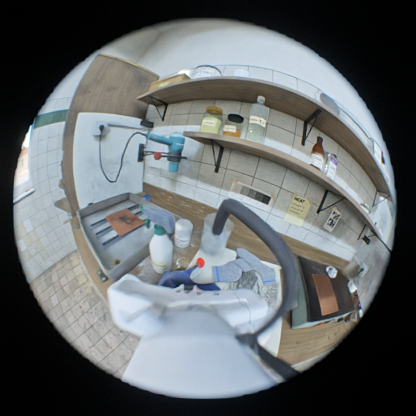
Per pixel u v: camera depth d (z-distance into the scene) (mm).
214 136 344
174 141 461
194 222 637
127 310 57
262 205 544
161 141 412
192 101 473
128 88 309
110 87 199
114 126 393
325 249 416
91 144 319
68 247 641
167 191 748
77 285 430
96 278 192
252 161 493
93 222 387
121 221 443
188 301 80
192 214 714
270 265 422
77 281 468
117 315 51
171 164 534
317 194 384
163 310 71
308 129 291
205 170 610
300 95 139
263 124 300
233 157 524
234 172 551
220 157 547
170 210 698
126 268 257
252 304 88
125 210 529
